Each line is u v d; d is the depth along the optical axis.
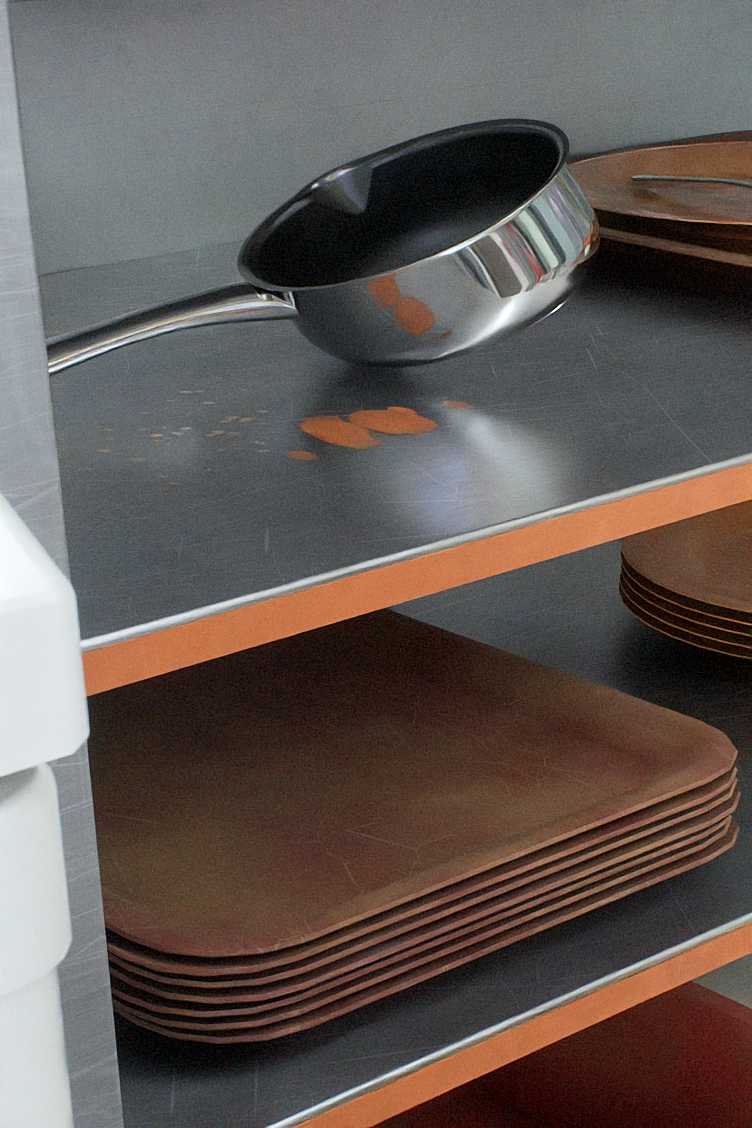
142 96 1.265
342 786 1.072
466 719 1.141
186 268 1.271
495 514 0.874
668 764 1.077
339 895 0.974
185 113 1.286
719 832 1.062
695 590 1.298
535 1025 0.975
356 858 1.005
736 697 1.274
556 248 1.016
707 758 1.060
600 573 1.460
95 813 1.051
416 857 1.005
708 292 1.196
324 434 0.974
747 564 1.370
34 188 1.243
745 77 1.548
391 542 0.847
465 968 1.006
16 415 0.713
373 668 1.204
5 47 0.669
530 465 0.930
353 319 1.020
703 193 1.367
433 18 1.370
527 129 1.068
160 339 1.128
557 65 1.442
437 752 1.105
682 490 0.917
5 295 0.696
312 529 0.862
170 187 1.296
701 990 1.424
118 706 1.164
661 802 1.033
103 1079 0.830
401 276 0.997
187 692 1.179
